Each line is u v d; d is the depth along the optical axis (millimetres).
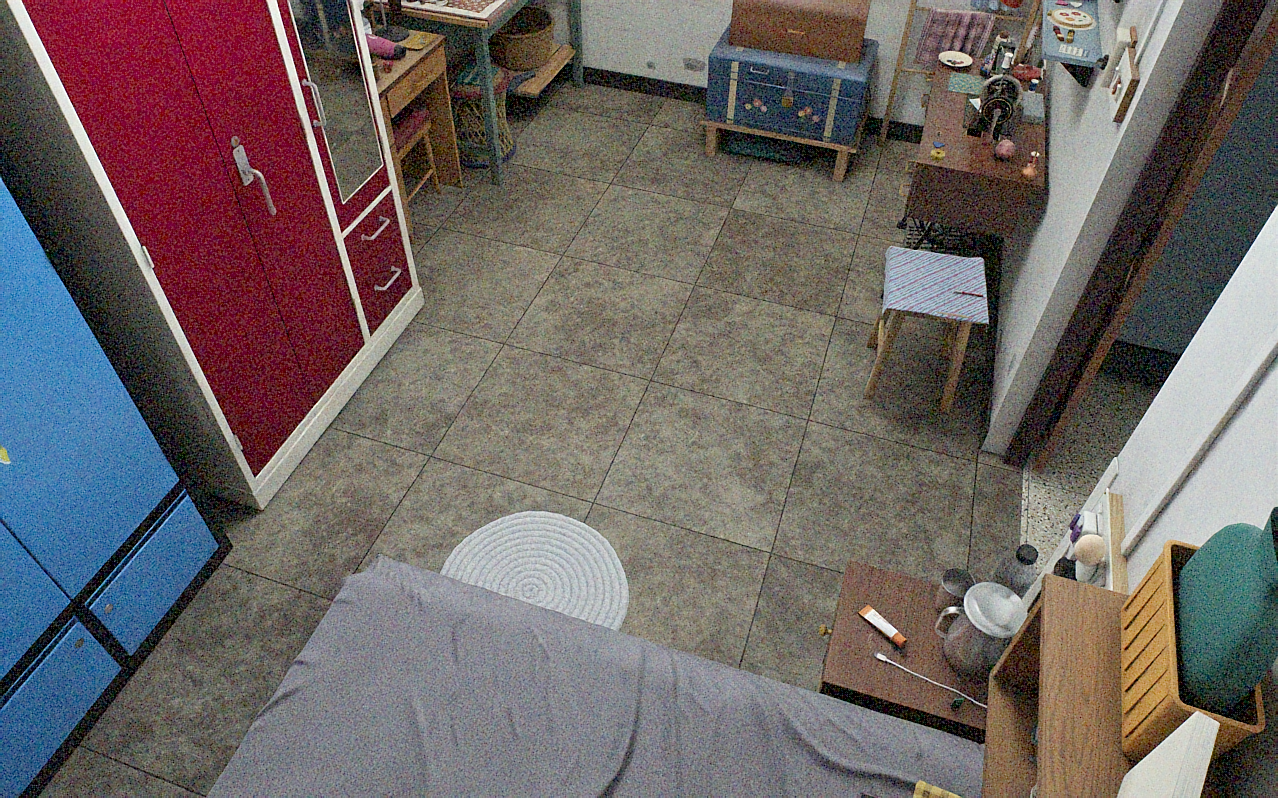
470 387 3266
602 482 2969
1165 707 931
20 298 1835
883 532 2849
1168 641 961
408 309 3449
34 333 1887
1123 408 3263
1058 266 2583
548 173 4292
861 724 1705
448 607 1849
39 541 2030
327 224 2818
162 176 2124
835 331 3528
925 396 3284
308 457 3015
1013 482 3005
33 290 1860
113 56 1911
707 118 4278
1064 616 1146
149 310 2240
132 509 2291
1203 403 1324
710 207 4117
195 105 2169
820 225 4036
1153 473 1453
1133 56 2258
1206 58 1993
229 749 2312
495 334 3472
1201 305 3046
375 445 3059
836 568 2750
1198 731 858
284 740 1643
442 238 3905
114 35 1901
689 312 3589
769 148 4375
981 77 3456
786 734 1669
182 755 2297
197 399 2479
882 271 3808
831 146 4161
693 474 3001
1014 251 3453
